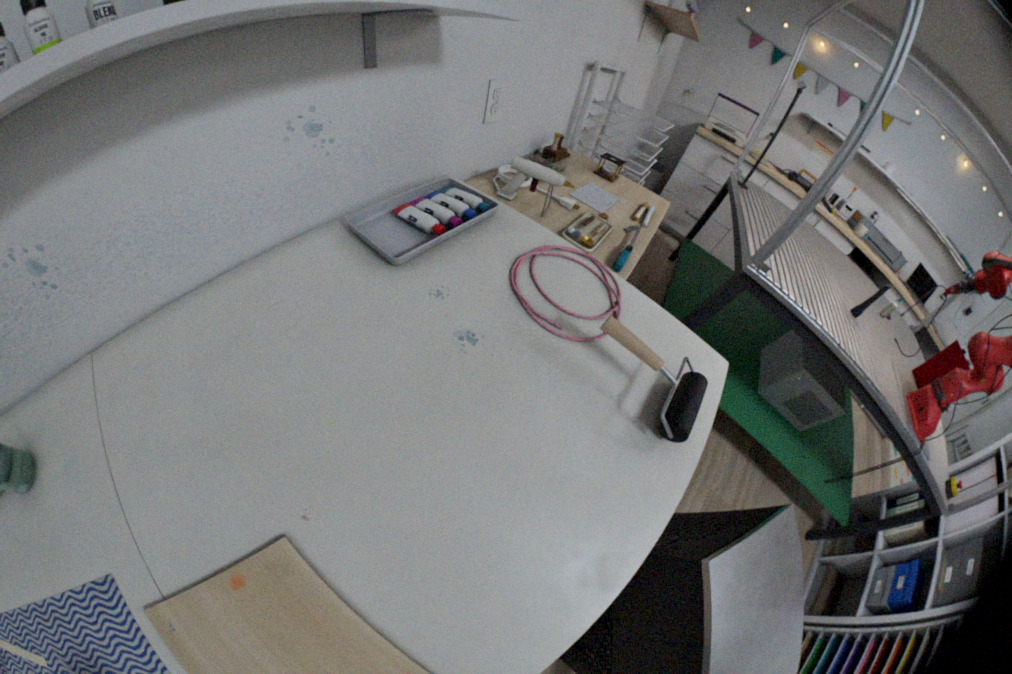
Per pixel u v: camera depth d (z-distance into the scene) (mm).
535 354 352
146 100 215
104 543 150
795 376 574
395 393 320
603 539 193
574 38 575
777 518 186
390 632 142
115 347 331
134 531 173
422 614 157
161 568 152
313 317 386
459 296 414
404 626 147
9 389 218
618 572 163
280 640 122
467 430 290
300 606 152
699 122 1540
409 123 494
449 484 251
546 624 137
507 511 228
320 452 270
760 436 613
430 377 333
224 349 347
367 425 294
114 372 304
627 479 235
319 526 217
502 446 276
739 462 724
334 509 230
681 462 235
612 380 321
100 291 300
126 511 186
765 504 541
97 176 224
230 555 182
